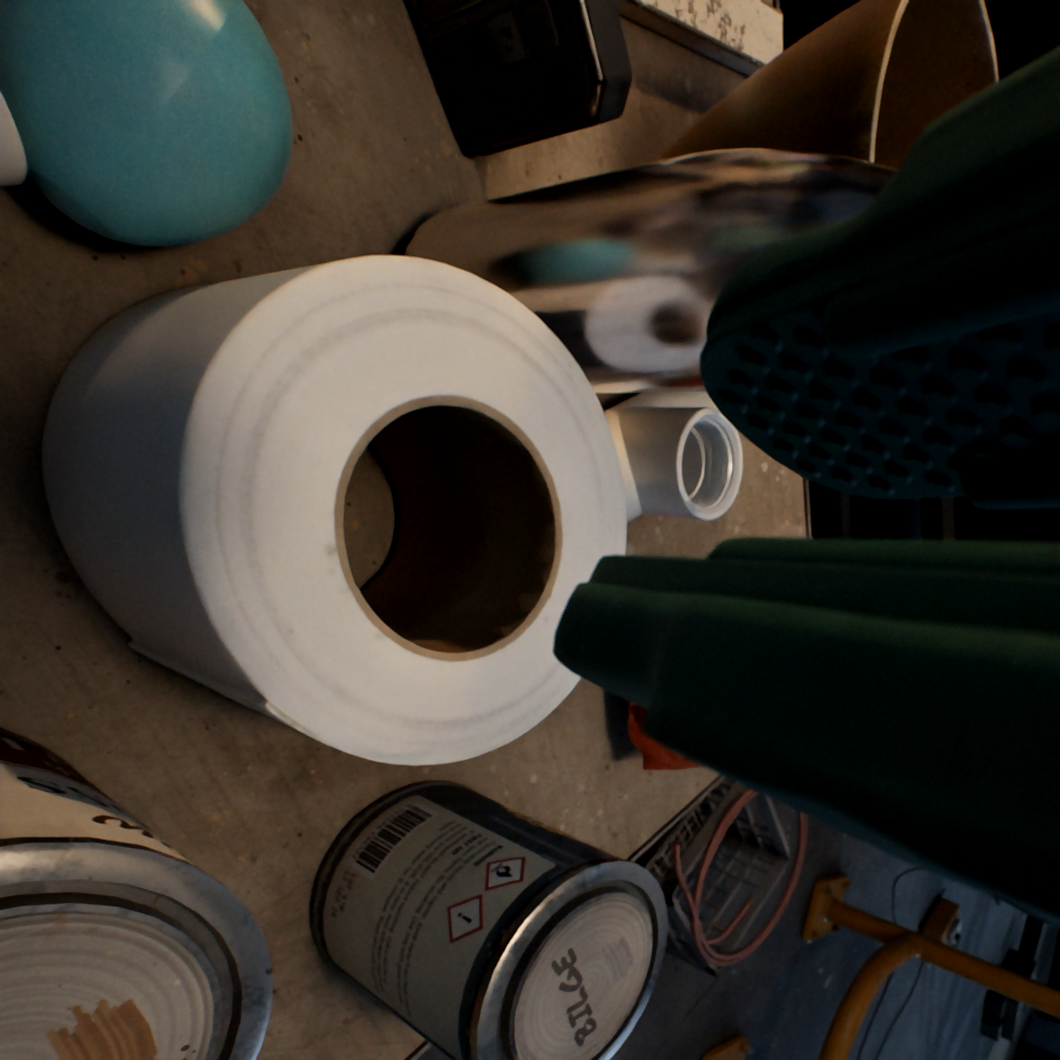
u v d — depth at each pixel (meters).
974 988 5.478
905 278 0.052
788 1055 2.838
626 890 0.327
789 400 0.074
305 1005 0.348
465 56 0.284
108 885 0.169
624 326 0.242
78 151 0.196
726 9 0.393
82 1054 0.169
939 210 0.050
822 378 0.069
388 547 0.329
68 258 0.229
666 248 0.221
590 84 0.264
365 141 0.285
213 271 0.256
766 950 2.461
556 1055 0.307
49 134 0.194
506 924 0.280
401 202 0.299
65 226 0.227
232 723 0.294
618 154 0.377
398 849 0.323
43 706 0.247
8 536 0.231
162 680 0.271
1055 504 0.066
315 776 0.326
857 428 0.073
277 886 0.324
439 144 0.306
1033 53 0.905
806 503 0.599
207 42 0.199
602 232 0.233
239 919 0.191
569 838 0.334
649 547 0.465
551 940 0.288
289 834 0.323
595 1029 0.325
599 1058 0.335
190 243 0.227
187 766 0.284
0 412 0.224
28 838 0.157
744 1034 2.479
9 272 0.220
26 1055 0.161
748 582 0.050
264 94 0.212
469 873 0.303
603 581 0.067
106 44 0.189
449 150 0.310
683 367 0.247
